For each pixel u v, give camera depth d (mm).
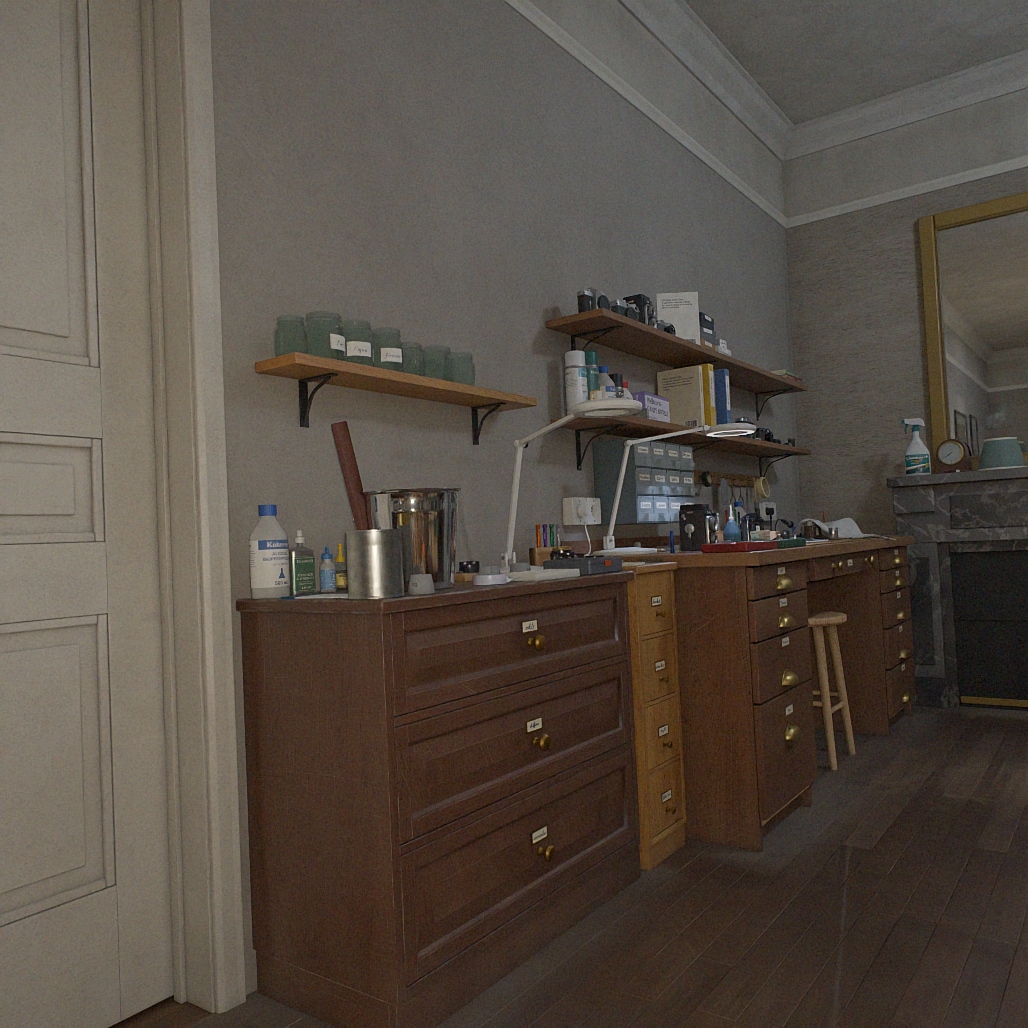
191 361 1593
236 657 1636
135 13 1659
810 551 2535
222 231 1665
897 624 3517
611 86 2994
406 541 1605
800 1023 1437
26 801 1424
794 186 4467
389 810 1409
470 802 1577
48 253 1504
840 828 2354
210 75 1640
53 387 1493
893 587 3464
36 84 1504
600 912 1897
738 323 3870
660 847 2173
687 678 2326
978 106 3959
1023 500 3631
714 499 3537
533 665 1763
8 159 1459
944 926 1757
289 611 1542
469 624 1616
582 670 1913
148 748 1596
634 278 3066
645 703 2141
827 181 4366
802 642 2506
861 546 3005
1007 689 3725
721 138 3829
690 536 2498
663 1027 1444
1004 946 1663
